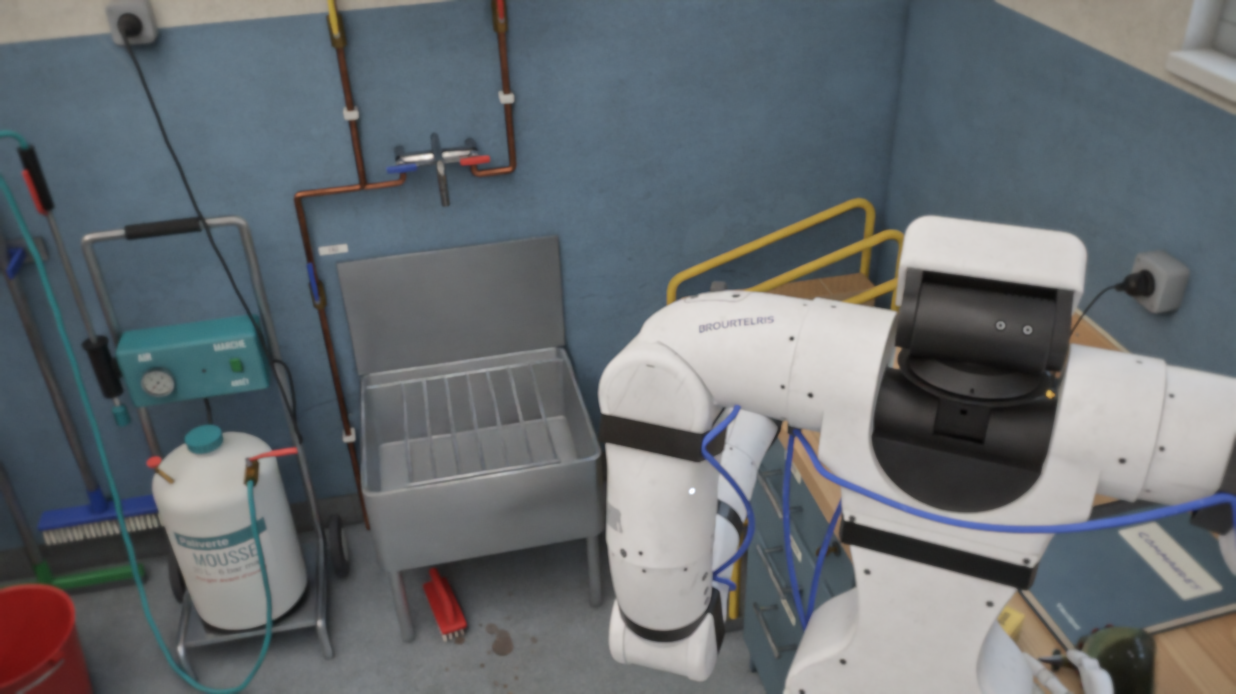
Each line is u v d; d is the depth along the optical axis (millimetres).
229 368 2088
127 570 2473
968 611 775
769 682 2027
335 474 2574
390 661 2284
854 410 742
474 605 2419
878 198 2504
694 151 2325
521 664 2268
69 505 2445
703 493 838
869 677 839
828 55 2274
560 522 2213
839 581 1554
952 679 807
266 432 2463
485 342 2455
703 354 781
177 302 2235
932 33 2173
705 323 785
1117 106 1636
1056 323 698
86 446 2371
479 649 2307
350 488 2608
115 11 1861
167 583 2502
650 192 2355
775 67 2261
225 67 1998
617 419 824
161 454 2249
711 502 852
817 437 1629
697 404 792
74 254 2125
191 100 2016
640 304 2511
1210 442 659
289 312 2309
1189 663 1233
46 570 2423
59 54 1915
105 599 2461
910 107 2318
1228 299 1464
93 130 2003
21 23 1872
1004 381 710
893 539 774
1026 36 1847
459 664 2272
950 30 2100
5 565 2494
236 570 2117
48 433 2331
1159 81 1535
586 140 2252
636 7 2121
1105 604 1287
